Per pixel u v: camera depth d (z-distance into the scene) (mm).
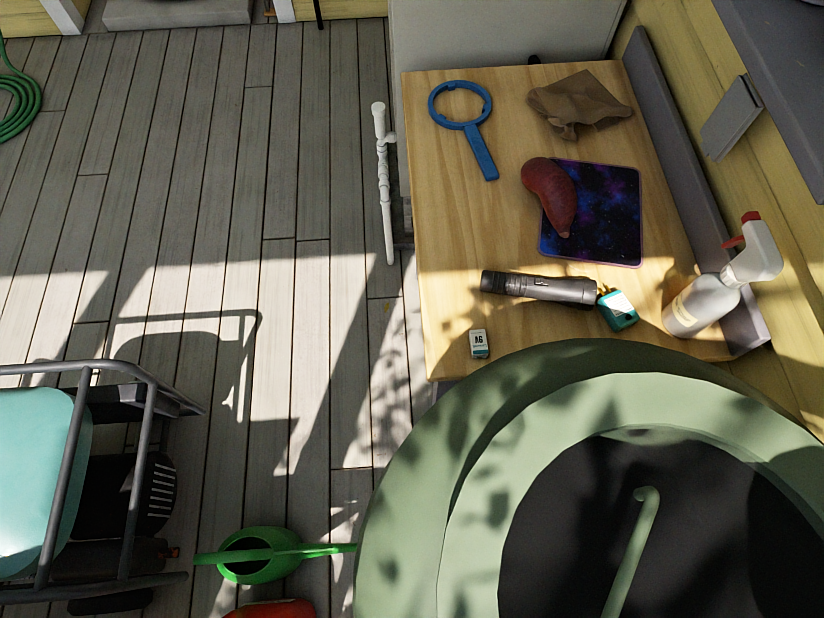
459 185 968
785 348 731
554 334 832
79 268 1897
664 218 929
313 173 2082
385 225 1654
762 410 421
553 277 878
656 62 995
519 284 828
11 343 1766
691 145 901
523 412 422
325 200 2021
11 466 1047
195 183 2066
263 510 1520
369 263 1891
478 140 1001
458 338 830
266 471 1569
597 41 1174
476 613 360
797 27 497
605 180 965
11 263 1910
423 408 1650
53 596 921
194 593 1426
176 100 2274
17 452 1060
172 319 1800
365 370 1709
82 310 1819
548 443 411
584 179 967
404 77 1098
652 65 992
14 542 988
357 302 1821
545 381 481
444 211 942
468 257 898
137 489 1143
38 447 1066
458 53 1178
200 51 2414
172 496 1361
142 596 1313
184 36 2463
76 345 1760
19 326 1795
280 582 1436
